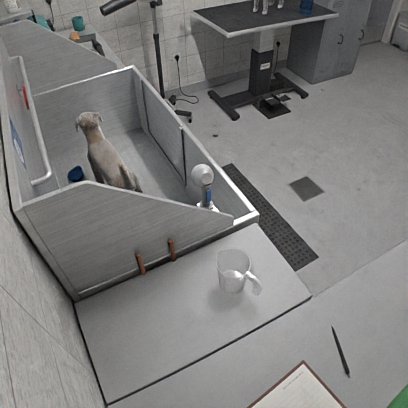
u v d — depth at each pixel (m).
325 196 2.392
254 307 0.923
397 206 2.311
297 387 0.772
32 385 0.400
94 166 1.648
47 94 1.713
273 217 2.272
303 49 3.328
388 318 0.880
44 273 0.761
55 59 1.619
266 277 0.984
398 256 1.012
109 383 0.793
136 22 2.620
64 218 0.732
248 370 0.809
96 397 0.721
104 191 0.737
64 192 0.685
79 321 0.904
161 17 2.687
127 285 0.977
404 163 2.613
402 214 2.261
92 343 0.862
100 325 0.896
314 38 3.128
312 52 3.231
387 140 2.812
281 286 0.963
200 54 3.105
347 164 2.613
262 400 0.756
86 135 1.590
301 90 3.246
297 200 2.374
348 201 2.355
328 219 2.253
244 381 0.792
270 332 0.873
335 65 3.388
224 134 2.890
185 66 3.121
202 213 0.965
